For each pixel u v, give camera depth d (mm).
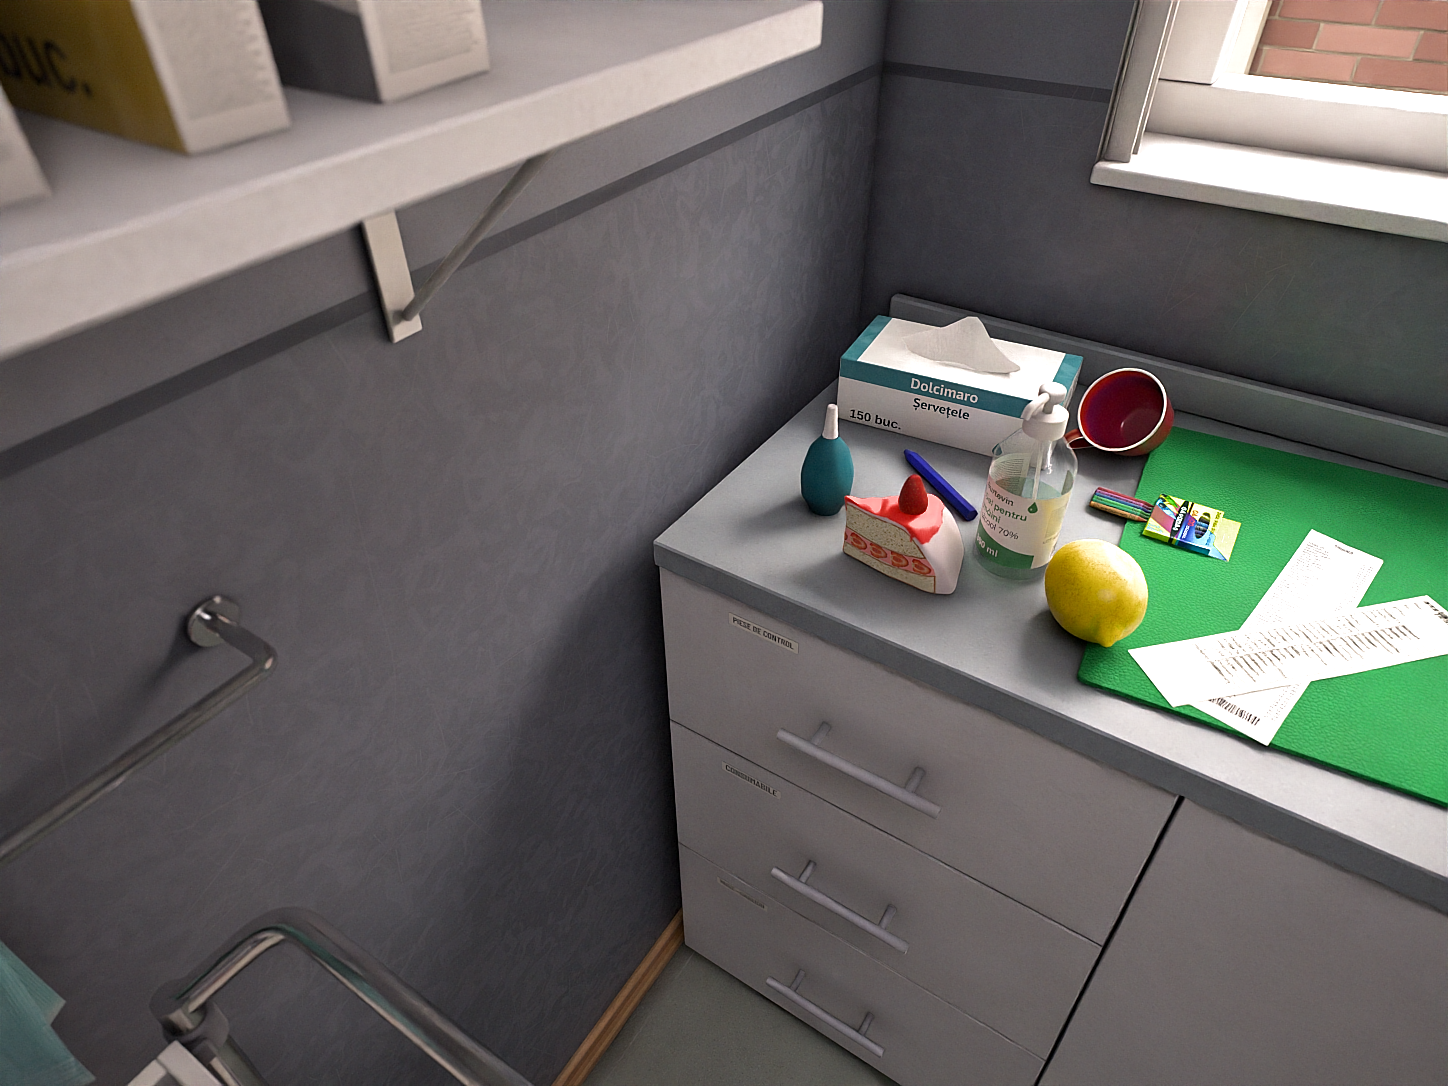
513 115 316
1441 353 888
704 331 905
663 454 920
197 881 611
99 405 456
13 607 455
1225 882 702
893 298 1152
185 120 262
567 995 1182
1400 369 913
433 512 676
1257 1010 758
